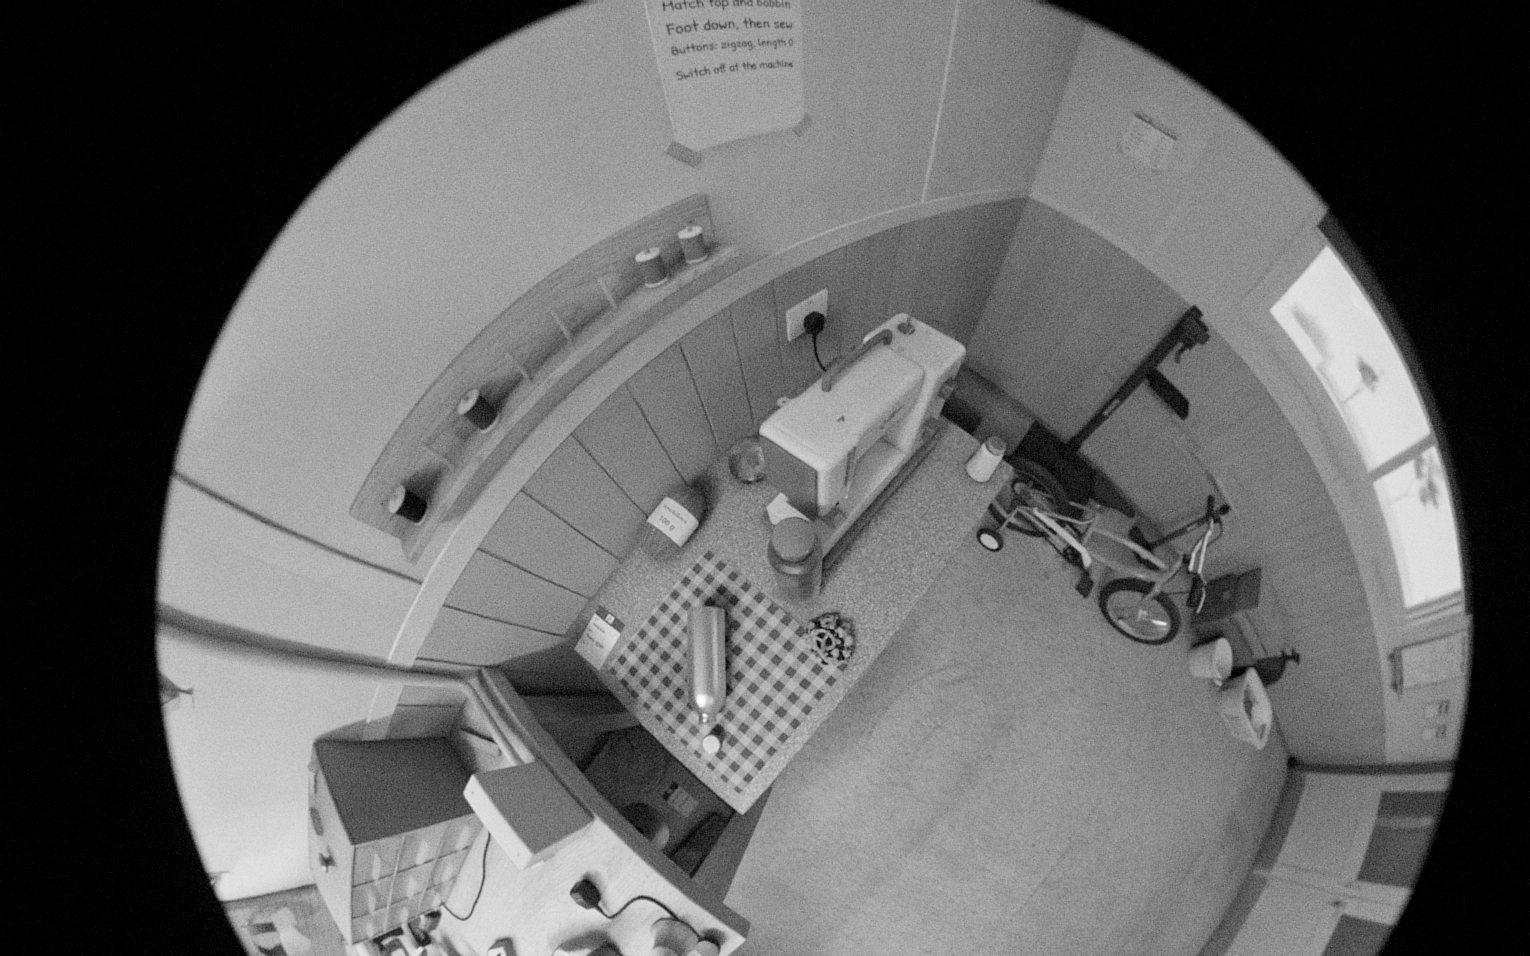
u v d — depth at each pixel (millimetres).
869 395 418
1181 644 1384
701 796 1062
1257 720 1153
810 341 657
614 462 499
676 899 425
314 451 97
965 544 1469
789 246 404
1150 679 1355
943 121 245
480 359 211
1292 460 556
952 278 850
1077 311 969
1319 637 743
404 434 184
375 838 190
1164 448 1142
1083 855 1211
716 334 465
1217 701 1303
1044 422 1604
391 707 313
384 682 279
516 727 468
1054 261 840
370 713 274
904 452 631
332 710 204
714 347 485
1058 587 1437
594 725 802
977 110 221
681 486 691
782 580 510
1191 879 1115
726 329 472
